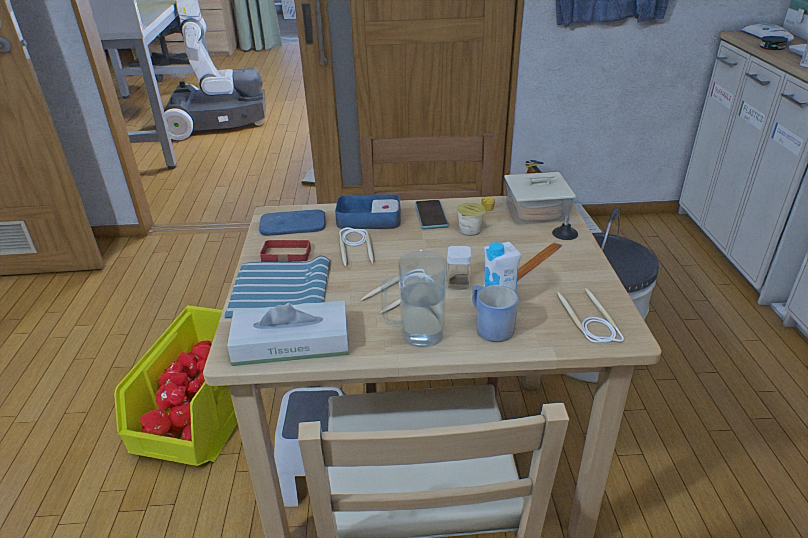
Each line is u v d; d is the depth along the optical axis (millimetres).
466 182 2999
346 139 2862
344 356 1230
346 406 1455
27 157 2495
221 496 1793
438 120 2821
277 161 3769
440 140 1931
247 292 1413
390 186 2990
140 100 4792
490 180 1970
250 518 1731
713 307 2462
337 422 1415
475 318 1319
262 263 1512
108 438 1987
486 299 1280
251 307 1366
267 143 4011
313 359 1225
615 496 1758
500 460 1315
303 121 4329
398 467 1307
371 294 1389
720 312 2434
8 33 2237
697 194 2865
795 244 2313
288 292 1411
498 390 2114
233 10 5959
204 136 4139
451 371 1214
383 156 1952
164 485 1831
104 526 1726
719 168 2672
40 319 2517
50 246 2716
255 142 4030
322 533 1106
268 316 1225
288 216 1693
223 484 1827
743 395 2067
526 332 1277
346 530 1204
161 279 2733
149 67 3381
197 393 1784
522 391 2106
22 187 2562
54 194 2584
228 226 3107
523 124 2828
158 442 1832
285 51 5907
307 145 3966
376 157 1951
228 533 1695
